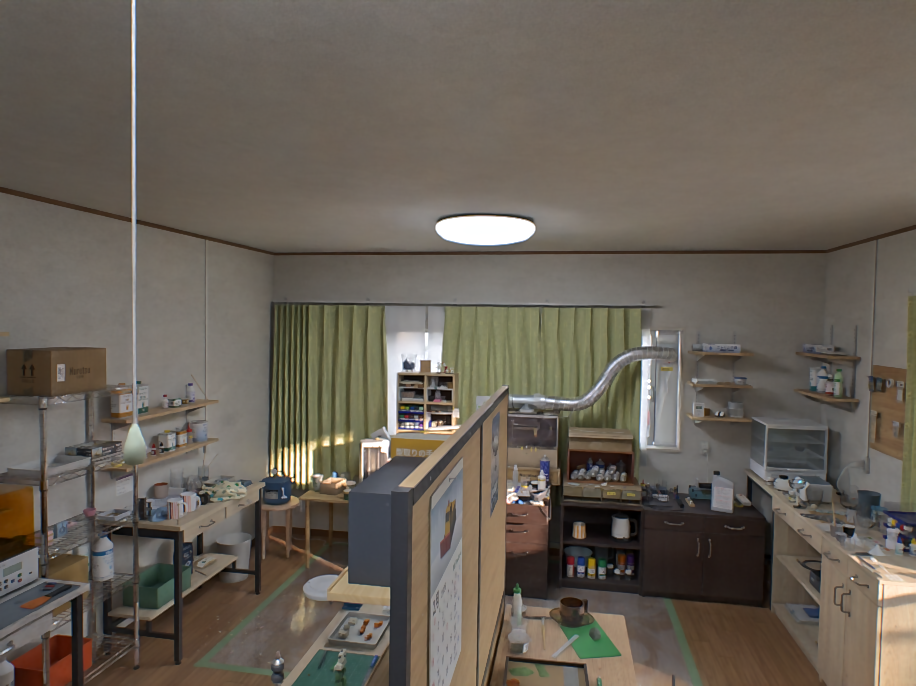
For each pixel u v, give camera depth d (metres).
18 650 2.764
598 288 4.630
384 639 2.110
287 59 1.293
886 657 2.527
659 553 4.014
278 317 5.039
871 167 2.085
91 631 3.167
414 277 4.884
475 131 1.764
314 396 4.998
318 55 1.271
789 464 4.282
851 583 2.765
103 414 3.248
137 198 2.840
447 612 1.130
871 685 2.564
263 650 3.329
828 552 2.992
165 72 1.371
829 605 2.986
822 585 3.072
